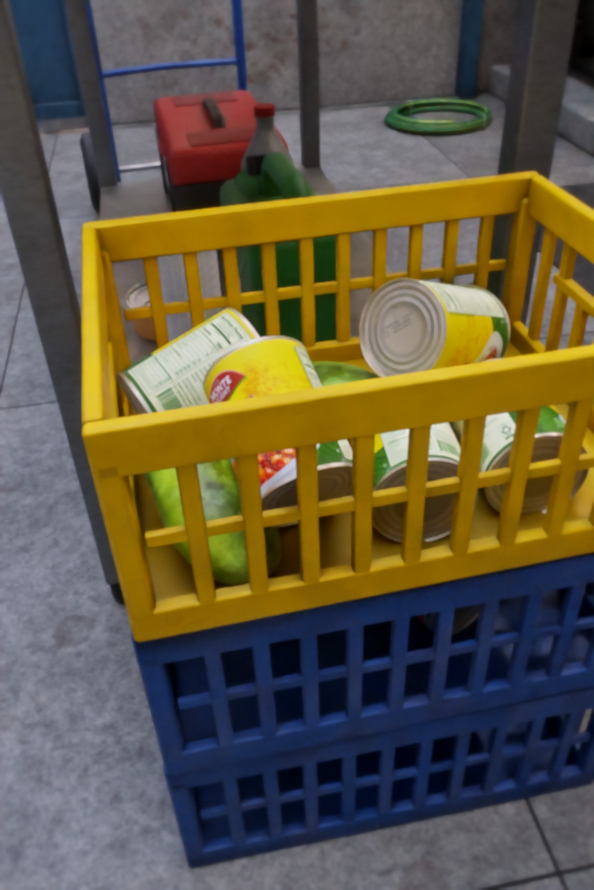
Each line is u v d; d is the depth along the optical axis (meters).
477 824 0.733
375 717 0.610
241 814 0.671
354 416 0.424
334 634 0.697
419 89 2.896
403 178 2.200
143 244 0.636
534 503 0.563
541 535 0.522
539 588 0.555
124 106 2.741
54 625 0.944
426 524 0.541
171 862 0.715
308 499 0.454
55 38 2.537
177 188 1.310
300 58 1.614
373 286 0.711
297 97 2.832
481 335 0.584
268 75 2.769
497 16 2.795
